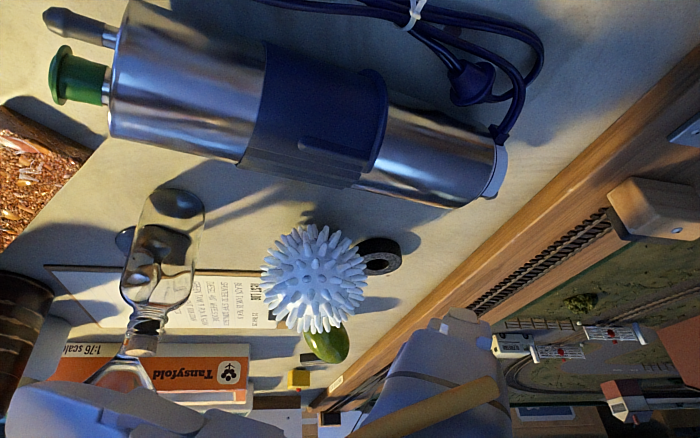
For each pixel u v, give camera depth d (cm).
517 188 26.9
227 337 49.4
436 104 20.4
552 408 231.2
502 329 52.8
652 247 35.4
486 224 30.6
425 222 29.8
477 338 15.3
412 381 10.4
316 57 17.8
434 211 28.7
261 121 13.6
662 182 23.9
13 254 30.2
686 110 19.4
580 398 111.1
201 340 49.8
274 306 27.1
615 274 40.0
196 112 12.9
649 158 22.3
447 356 11.8
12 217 24.3
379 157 16.0
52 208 25.8
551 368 75.7
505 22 16.4
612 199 24.4
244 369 49.7
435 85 19.4
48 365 38.5
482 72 17.0
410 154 16.4
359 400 82.9
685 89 18.6
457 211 28.9
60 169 21.0
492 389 9.0
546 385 90.8
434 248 33.3
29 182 21.6
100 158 22.3
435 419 8.6
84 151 21.3
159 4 15.5
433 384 10.3
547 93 20.3
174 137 13.4
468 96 17.4
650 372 84.4
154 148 21.9
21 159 20.2
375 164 16.1
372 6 13.7
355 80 15.5
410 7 14.5
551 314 48.6
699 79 18.1
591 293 43.9
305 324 25.5
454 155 17.3
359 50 17.6
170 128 13.1
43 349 38.4
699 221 22.5
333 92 14.6
